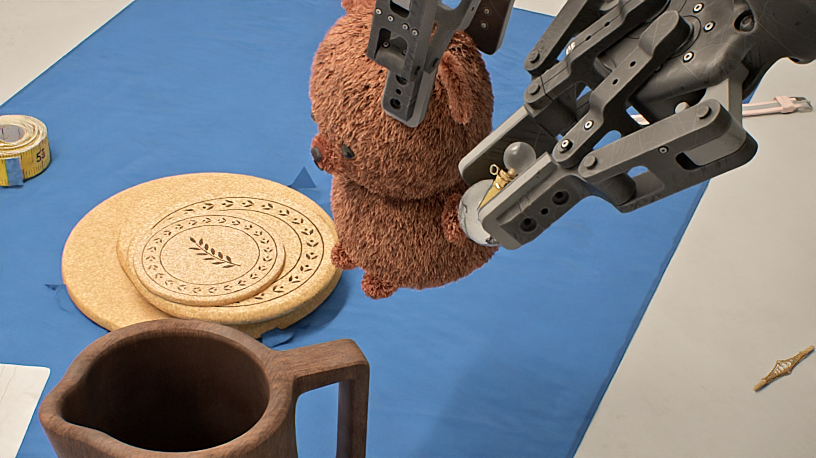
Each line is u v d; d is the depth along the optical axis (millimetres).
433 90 735
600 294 1046
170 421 776
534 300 1038
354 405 742
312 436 924
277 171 1161
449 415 943
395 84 707
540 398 957
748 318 1029
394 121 735
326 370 721
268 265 1006
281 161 1172
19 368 968
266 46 1320
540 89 586
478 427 934
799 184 1164
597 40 568
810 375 983
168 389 760
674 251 1088
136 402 755
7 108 1227
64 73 1274
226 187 1106
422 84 707
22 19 1352
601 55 574
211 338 738
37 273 1050
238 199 1076
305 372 717
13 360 975
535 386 966
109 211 1095
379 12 660
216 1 1387
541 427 936
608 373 978
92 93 1249
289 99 1248
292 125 1215
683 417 947
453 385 965
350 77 741
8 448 909
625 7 563
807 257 1088
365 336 1003
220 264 1005
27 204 1117
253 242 1026
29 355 980
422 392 959
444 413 944
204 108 1234
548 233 1103
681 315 1030
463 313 1025
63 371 968
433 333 1007
